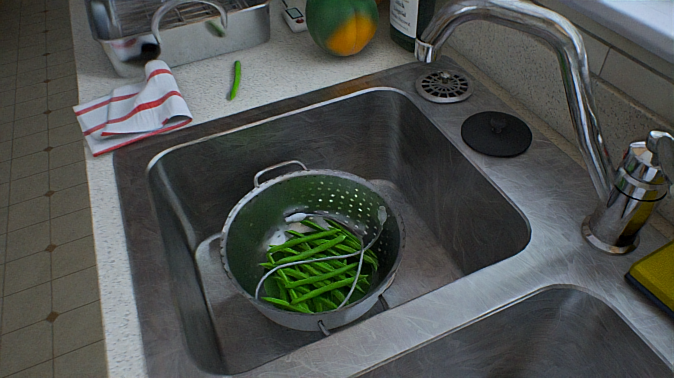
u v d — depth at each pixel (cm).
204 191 75.1
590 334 51.7
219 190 76.1
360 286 69.8
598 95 58.5
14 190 196.3
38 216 185.5
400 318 48.0
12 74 260.0
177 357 46.2
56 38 286.5
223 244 64.4
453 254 75.1
